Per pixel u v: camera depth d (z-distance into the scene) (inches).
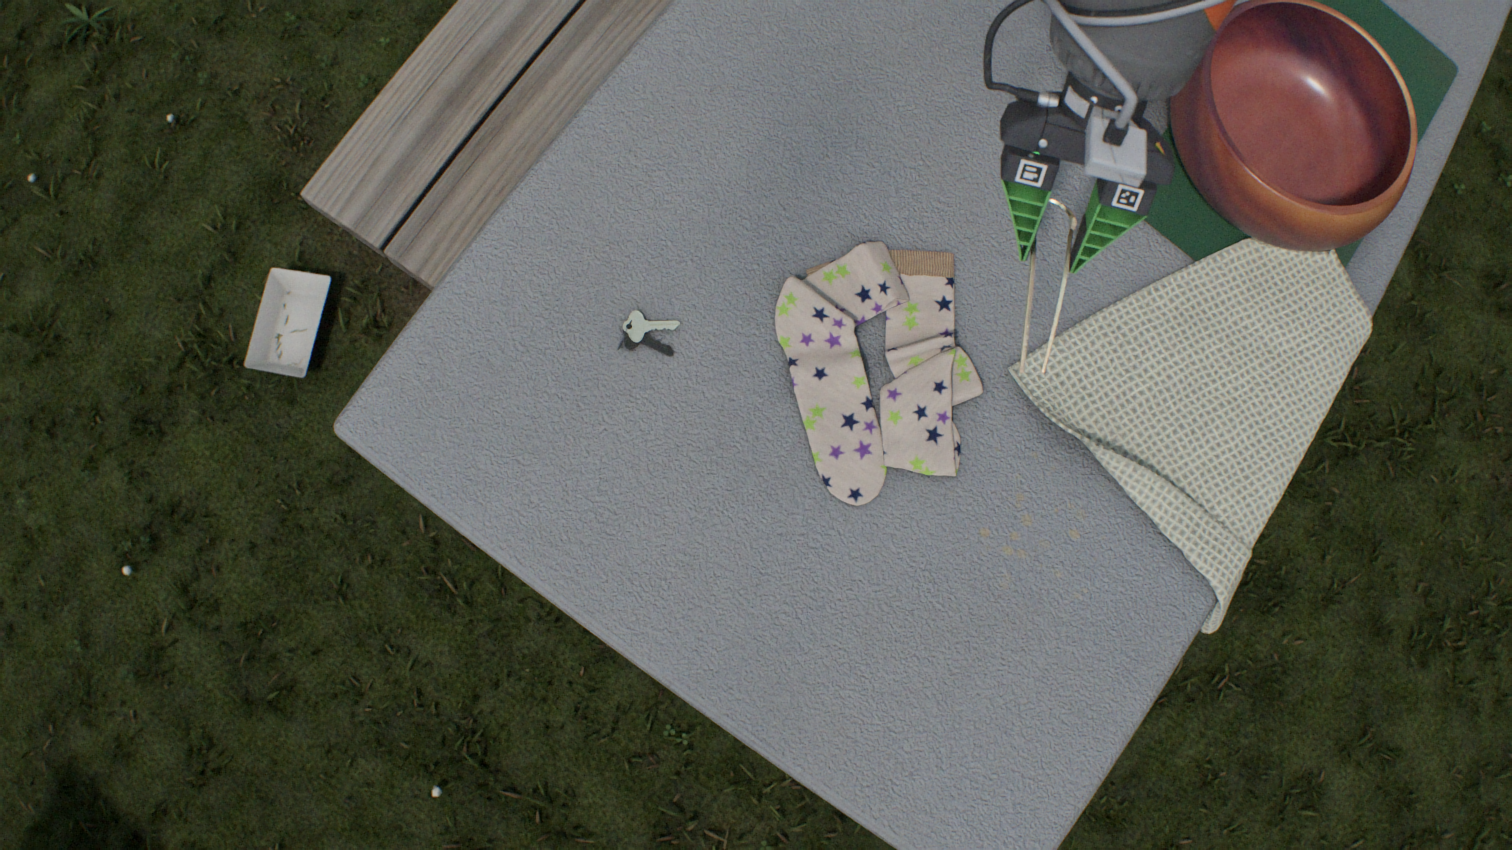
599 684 71.16
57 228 76.76
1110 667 42.42
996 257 45.14
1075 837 69.33
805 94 46.37
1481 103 78.09
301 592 72.16
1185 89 42.11
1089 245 34.05
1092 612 42.77
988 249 45.20
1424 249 75.90
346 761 70.32
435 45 59.39
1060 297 34.85
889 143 45.98
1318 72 45.21
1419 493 72.85
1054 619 42.74
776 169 45.80
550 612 71.93
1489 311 75.11
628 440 43.97
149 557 72.56
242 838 69.40
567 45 59.28
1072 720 42.09
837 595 42.95
